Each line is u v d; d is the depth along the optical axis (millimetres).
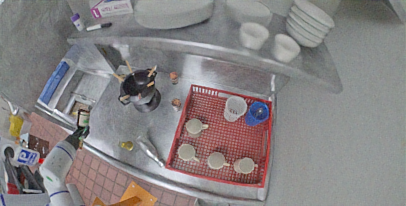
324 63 320
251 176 652
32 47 284
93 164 1425
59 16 371
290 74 322
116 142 748
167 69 927
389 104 104
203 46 332
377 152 119
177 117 826
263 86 811
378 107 143
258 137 749
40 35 307
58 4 327
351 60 254
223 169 675
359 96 220
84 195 1207
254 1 383
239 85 877
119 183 1349
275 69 327
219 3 448
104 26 395
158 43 357
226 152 715
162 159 679
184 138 769
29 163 757
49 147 1446
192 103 851
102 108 850
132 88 792
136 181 1377
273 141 699
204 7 330
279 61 310
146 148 674
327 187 254
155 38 346
